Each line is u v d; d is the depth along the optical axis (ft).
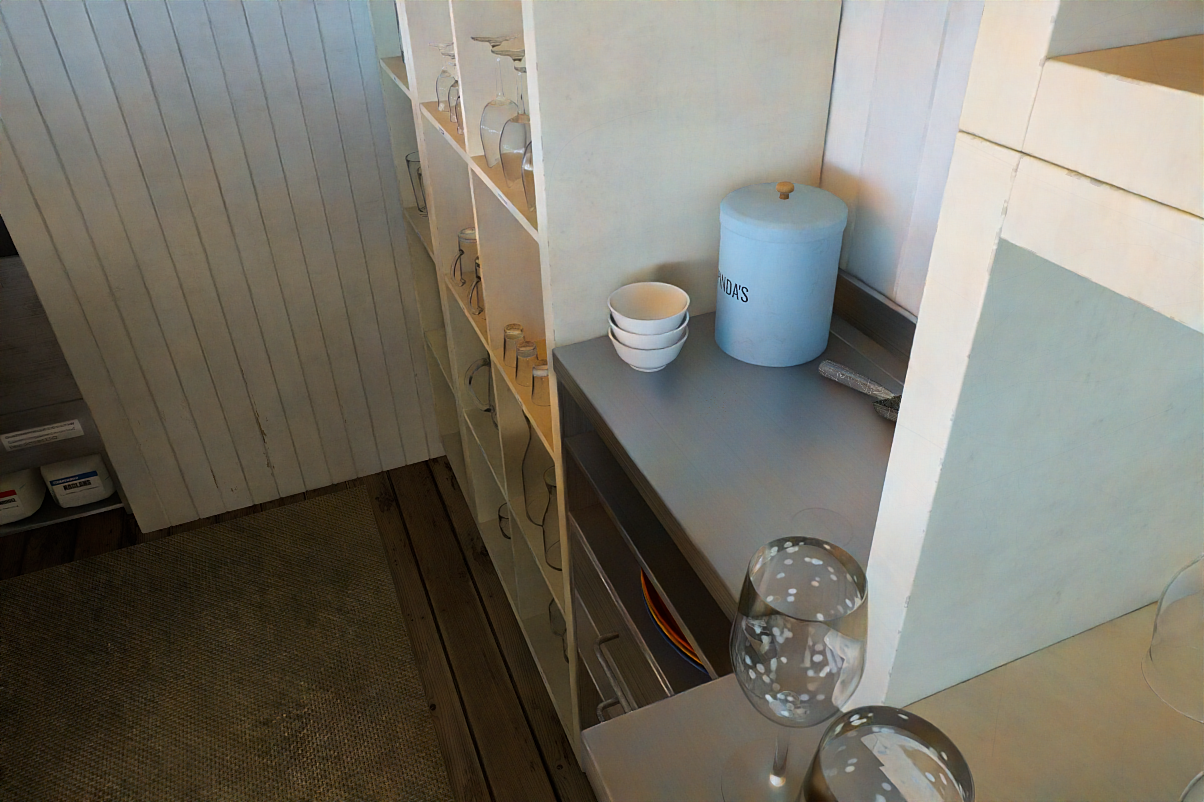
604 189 3.360
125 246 6.376
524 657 6.398
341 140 6.596
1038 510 1.701
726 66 3.301
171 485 7.493
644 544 3.246
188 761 5.733
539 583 6.118
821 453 2.978
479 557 7.289
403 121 6.569
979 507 1.611
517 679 6.234
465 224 5.741
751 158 3.557
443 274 5.865
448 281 5.779
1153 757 1.792
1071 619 2.012
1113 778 1.754
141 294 6.590
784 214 3.186
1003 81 1.185
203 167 6.310
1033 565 1.808
